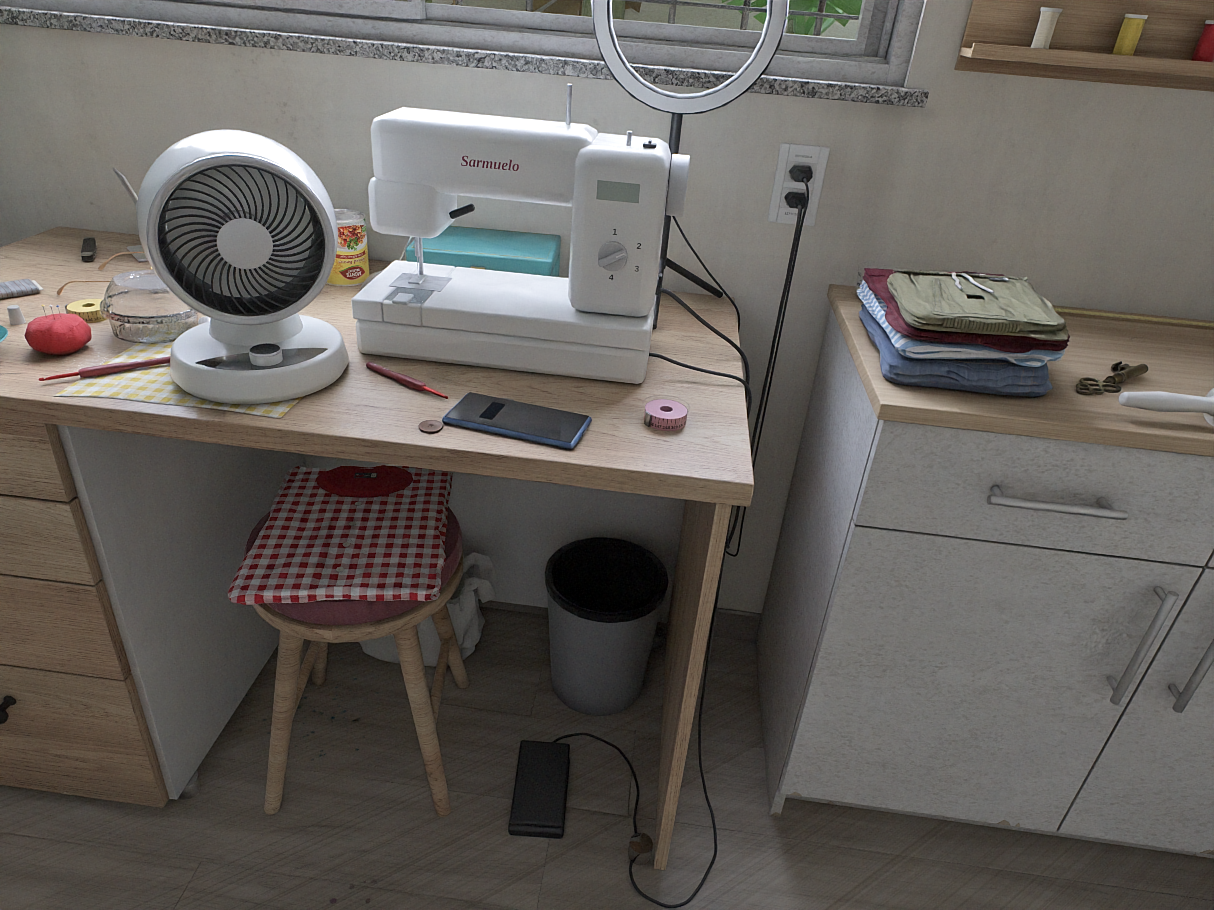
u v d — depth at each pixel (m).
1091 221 1.258
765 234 1.320
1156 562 1.029
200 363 0.911
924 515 1.030
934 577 1.076
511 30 1.238
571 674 1.489
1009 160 1.227
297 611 1.100
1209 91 1.156
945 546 1.050
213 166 0.823
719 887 1.258
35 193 1.421
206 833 1.275
